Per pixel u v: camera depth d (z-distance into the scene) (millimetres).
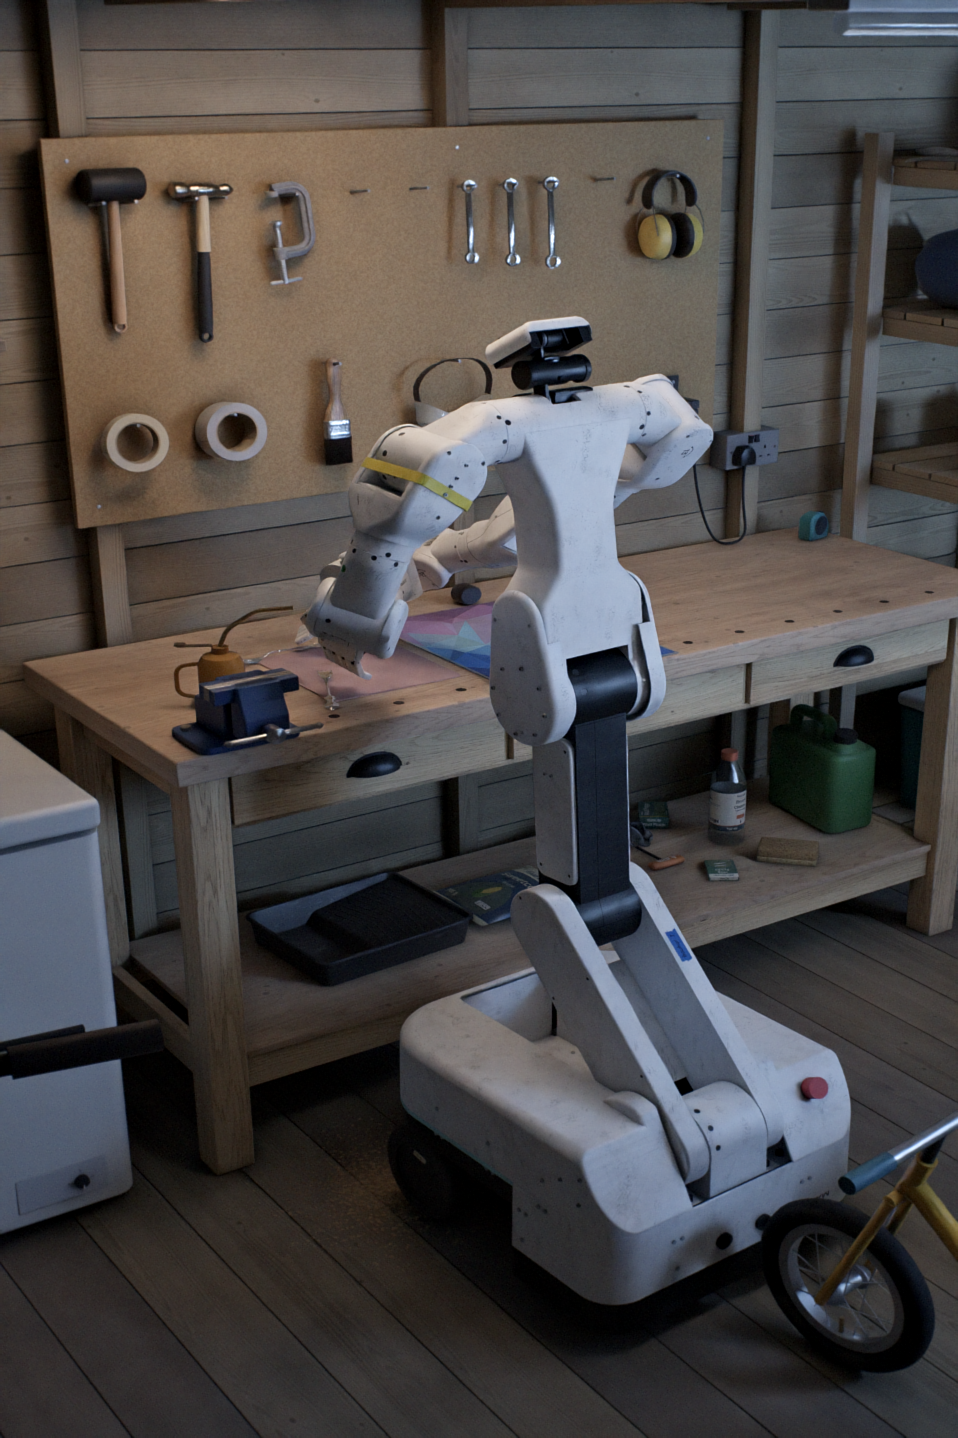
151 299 3328
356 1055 3716
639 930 3051
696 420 2910
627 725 3521
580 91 3746
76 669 3390
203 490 3502
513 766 4212
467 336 3707
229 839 3107
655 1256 2829
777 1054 3039
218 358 3434
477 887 3834
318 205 3444
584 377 2796
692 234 3823
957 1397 2779
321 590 2713
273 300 3456
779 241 4143
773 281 4170
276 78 3393
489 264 3682
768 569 4021
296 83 3416
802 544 4219
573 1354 2871
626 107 3816
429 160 3538
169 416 3418
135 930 3752
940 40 4209
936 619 3810
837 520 4514
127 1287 3026
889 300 4377
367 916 3717
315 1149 3401
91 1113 3117
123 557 3478
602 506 2815
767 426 4267
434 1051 3049
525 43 3644
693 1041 3014
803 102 4056
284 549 3714
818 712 4210
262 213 3390
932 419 4580
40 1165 3095
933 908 4179
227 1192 3275
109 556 3462
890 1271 2706
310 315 3507
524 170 3656
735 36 3905
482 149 3591
